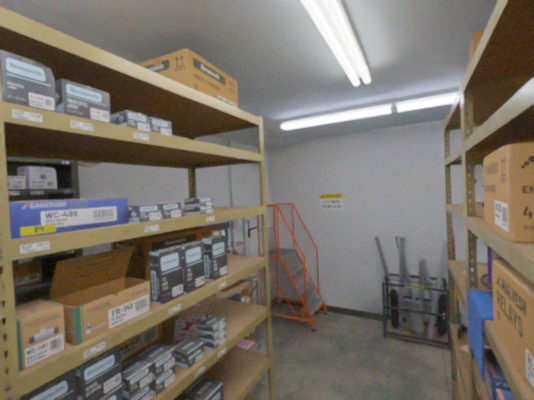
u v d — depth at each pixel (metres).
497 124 0.689
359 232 4.010
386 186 3.814
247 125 1.701
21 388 0.628
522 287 0.615
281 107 2.668
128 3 1.151
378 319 3.924
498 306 0.798
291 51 1.605
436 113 3.141
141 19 1.258
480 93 1.296
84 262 0.850
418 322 3.327
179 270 1.083
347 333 3.607
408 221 3.700
